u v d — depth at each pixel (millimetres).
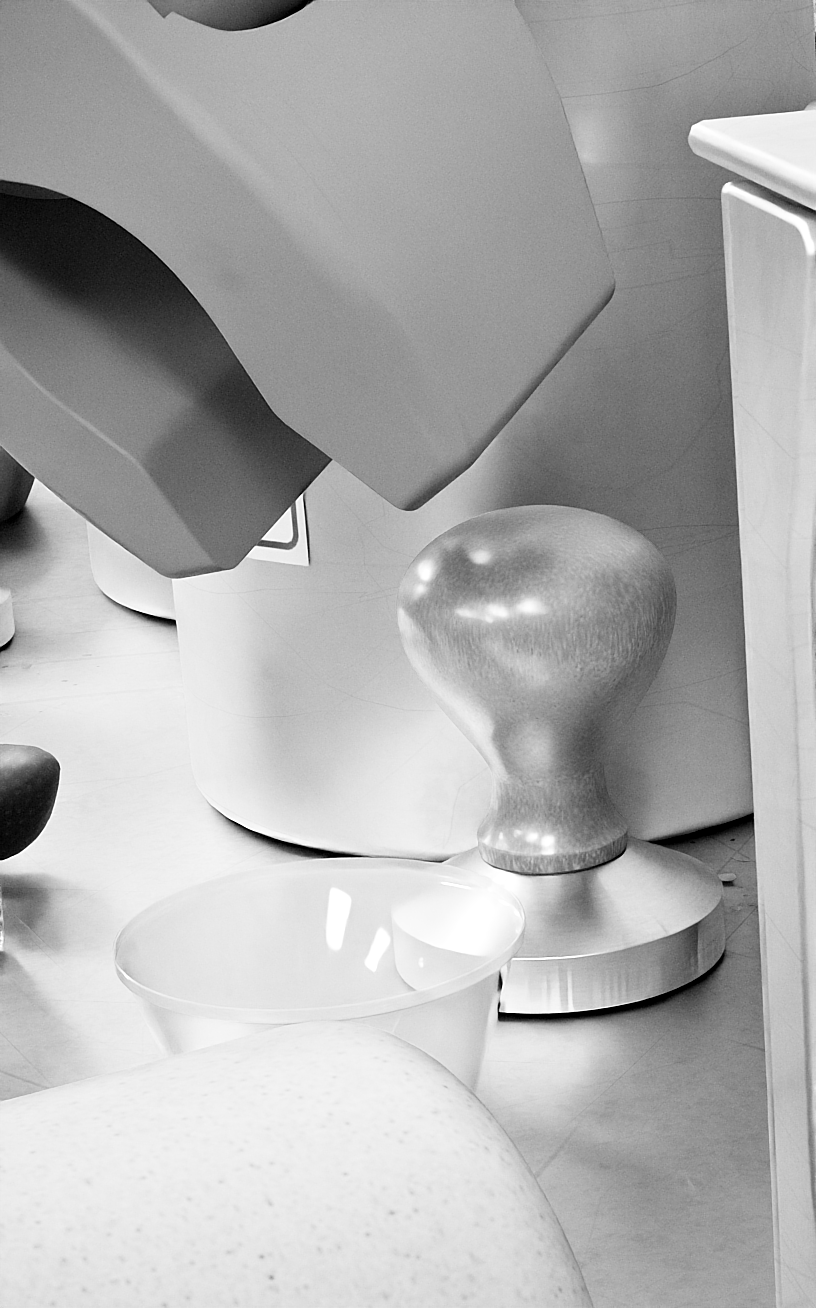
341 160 482
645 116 586
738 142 336
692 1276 457
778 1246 375
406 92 498
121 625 807
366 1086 335
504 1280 321
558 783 558
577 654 538
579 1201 483
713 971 564
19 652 791
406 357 485
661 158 589
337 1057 340
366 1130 329
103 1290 309
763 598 345
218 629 638
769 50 604
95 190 482
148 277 537
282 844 644
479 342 500
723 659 620
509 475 598
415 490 502
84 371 519
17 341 512
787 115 351
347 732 620
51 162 482
